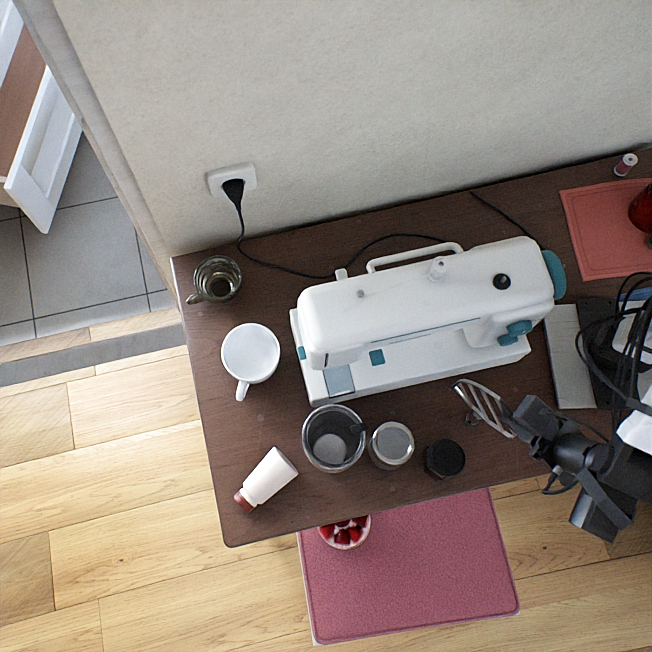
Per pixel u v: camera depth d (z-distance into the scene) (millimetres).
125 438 2146
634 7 1115
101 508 2087
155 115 1074
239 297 1474
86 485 2108
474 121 1310
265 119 1148
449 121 1289
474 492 1628
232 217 1441
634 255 1481
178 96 1045
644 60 1261
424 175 1465
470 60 1133
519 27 1087
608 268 1473
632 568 2011
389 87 1147
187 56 971
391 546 1597
